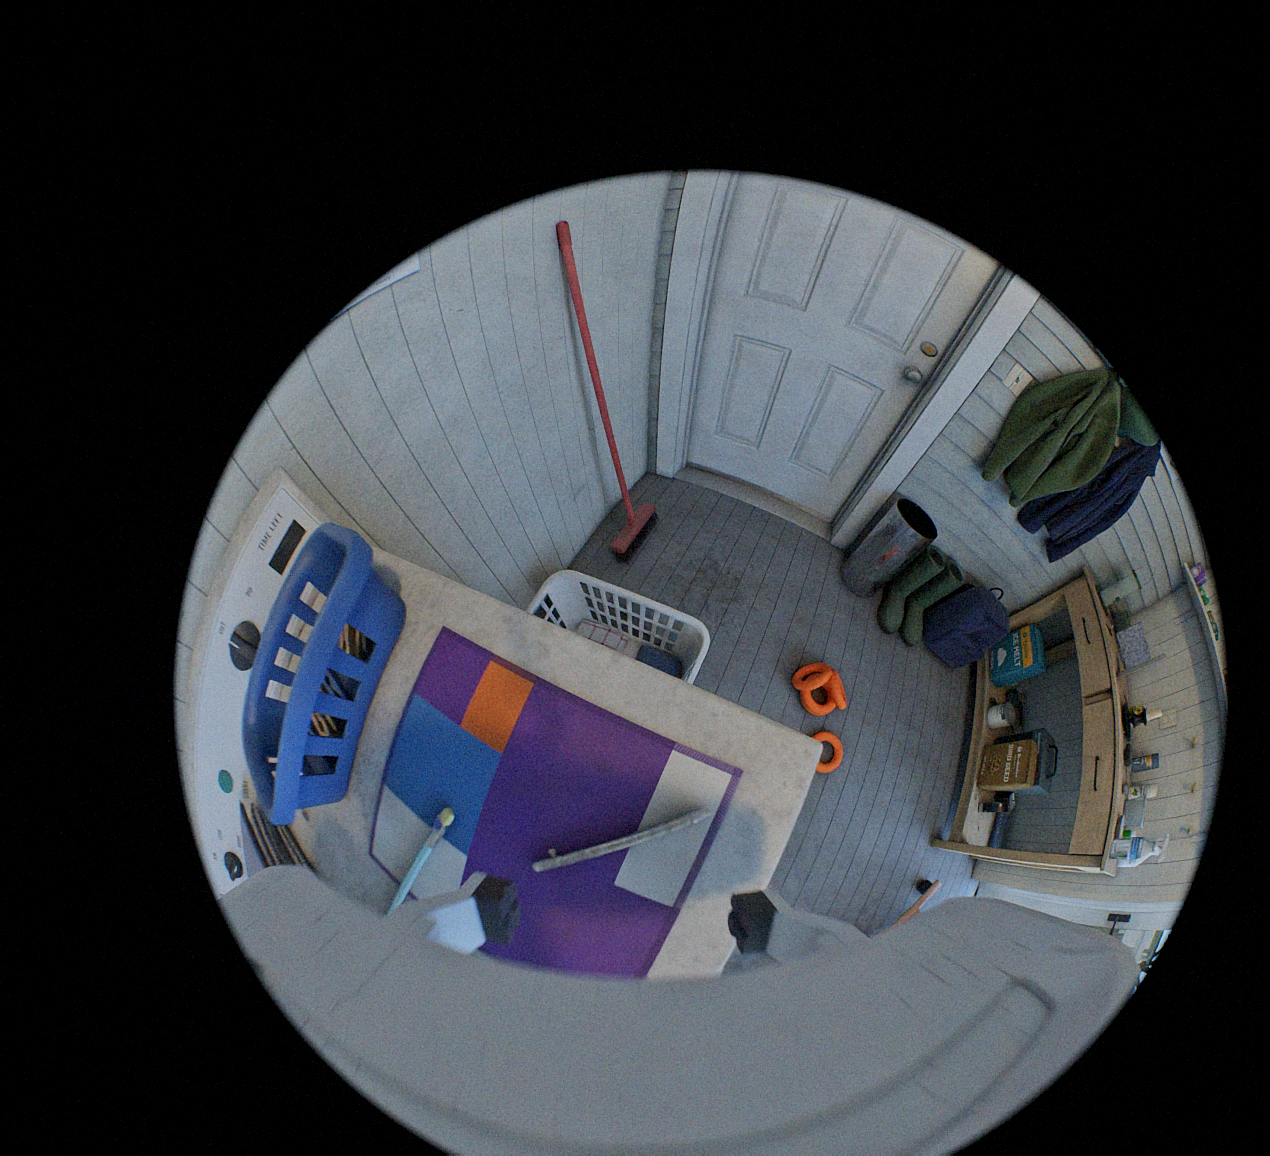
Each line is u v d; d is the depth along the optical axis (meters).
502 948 0.122
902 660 1.259
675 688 0.172
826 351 0.562
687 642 0.996
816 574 1.295
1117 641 0.465
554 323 0.307
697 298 0.430
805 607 1.247
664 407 0.937
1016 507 0.566
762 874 0.155
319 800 0.091
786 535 1.327
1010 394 0.265
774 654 1.183
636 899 0.143
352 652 0.139
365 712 0.136
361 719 0.133
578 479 0.894
